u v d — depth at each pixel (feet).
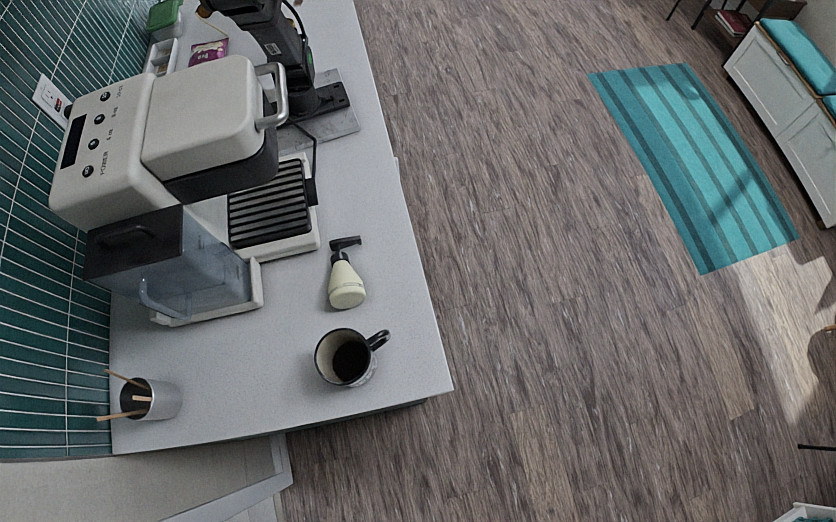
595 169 5.955
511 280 5.295
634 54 7.010
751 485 4.099
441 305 5.187
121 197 1.355
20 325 1.449
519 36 7.175
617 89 6.603
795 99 5.313
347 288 1.964
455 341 5.002
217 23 3.149
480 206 5.736
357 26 3.027
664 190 5.778
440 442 4.541
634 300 5.138
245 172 1.562
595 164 5.991
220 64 1.495
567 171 5.945
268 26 1.710
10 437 1.225
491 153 6.094
